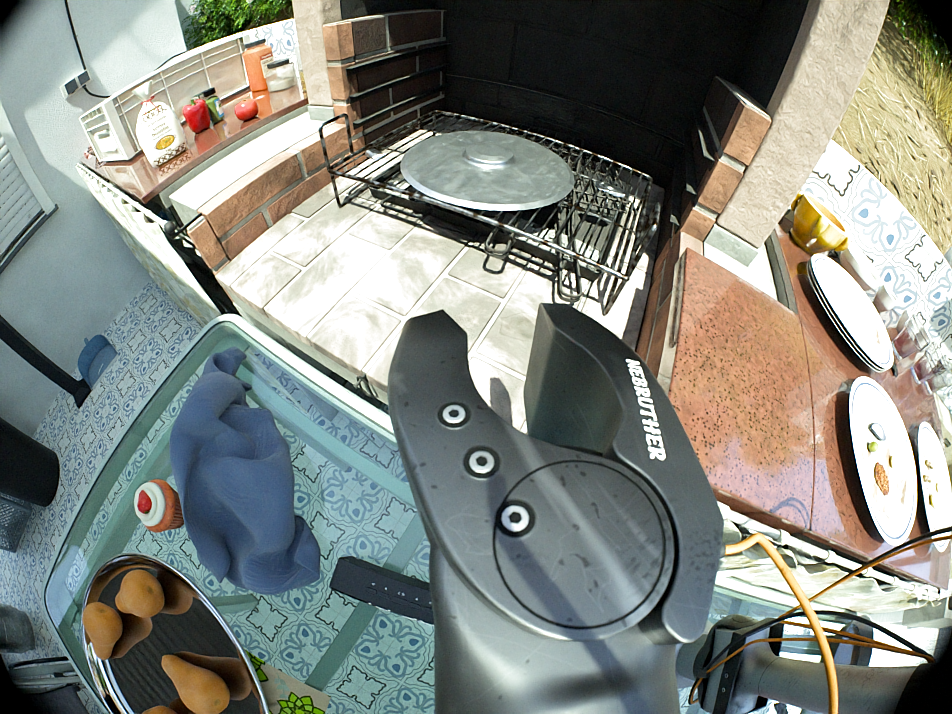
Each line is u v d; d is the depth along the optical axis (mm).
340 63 544
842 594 219
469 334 501
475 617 56
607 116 761
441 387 91
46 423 968
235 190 513
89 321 1232
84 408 1080
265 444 353
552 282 570
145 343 1338
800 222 451
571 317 126
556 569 54
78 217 949
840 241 392
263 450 349
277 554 318
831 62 161
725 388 287
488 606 55
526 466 72
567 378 118
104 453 987
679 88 594
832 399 283
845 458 237
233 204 518
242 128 611
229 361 434
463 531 61
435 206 646
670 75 581
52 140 594
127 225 682
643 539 57
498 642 52
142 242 685
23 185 534
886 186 426
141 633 216
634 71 622
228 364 432
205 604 272
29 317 807
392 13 576
